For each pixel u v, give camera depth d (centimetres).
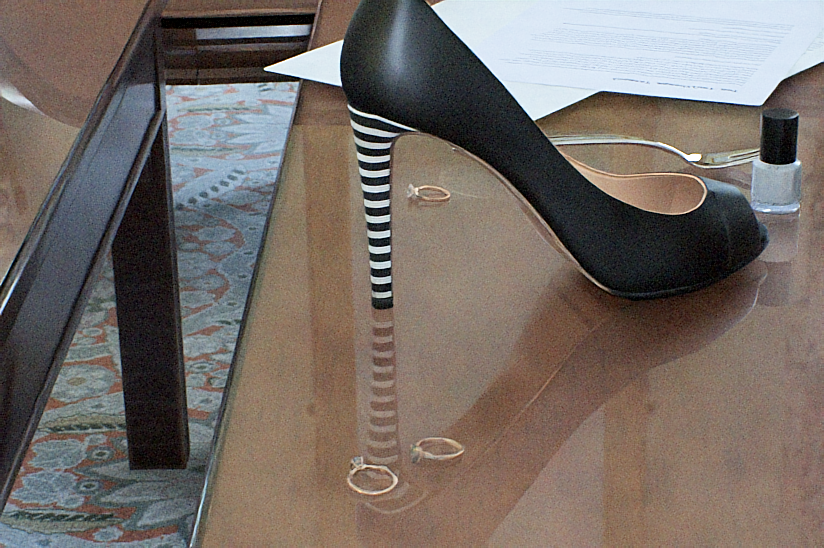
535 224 99.6
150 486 174.6
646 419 87.8
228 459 85.0
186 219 235.3
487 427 87.3
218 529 79.5
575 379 91.7
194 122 269.3
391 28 91.3
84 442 182.6
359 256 106.1
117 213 142.5
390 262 97.2
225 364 197.7
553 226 96.4
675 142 122.4
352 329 97.4
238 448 86.0
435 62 91.8
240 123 268.5
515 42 140.8
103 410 188.7
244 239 228.9
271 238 109.0
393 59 91.4
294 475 83.6
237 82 200.7
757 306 99.0
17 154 122.8
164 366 173.7
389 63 91.5
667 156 120.1
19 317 110.5
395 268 104.5
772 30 142.5
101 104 132.2
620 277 97.5
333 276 103.6
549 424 87.5
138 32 148.5
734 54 137.2
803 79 134.0
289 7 198.0
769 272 103.0
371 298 98.0
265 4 197.7
